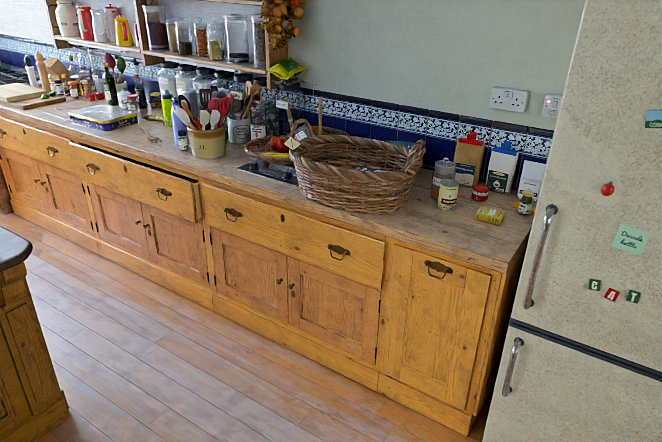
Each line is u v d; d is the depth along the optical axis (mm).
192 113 2742
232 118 2671
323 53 2517
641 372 1524
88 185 3074
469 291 1820
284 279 2389
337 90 2553
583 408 1680
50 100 3314
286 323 2509
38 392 1998
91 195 3100
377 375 2263
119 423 2126
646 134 1283
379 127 2488
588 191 1411
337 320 2306
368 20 2318
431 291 1923
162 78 3021
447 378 2041
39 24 3792
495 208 2048
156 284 3032
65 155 3038
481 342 1893
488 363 1945
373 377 2283
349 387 2329
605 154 1352
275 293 2478
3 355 1855
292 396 2274
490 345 1875
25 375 1937
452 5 2087
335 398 2268
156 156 2535
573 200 1442
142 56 3049
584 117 1346
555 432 1778
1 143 3452
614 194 1377
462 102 2217
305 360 2480
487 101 2155
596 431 1686
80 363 2435
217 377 2368
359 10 2324
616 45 1247
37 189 3499
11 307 1817
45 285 3002
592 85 1307
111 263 3231
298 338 2480
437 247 1808
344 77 2502
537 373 1727
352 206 1966
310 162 1942
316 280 2271
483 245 1775
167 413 2177
